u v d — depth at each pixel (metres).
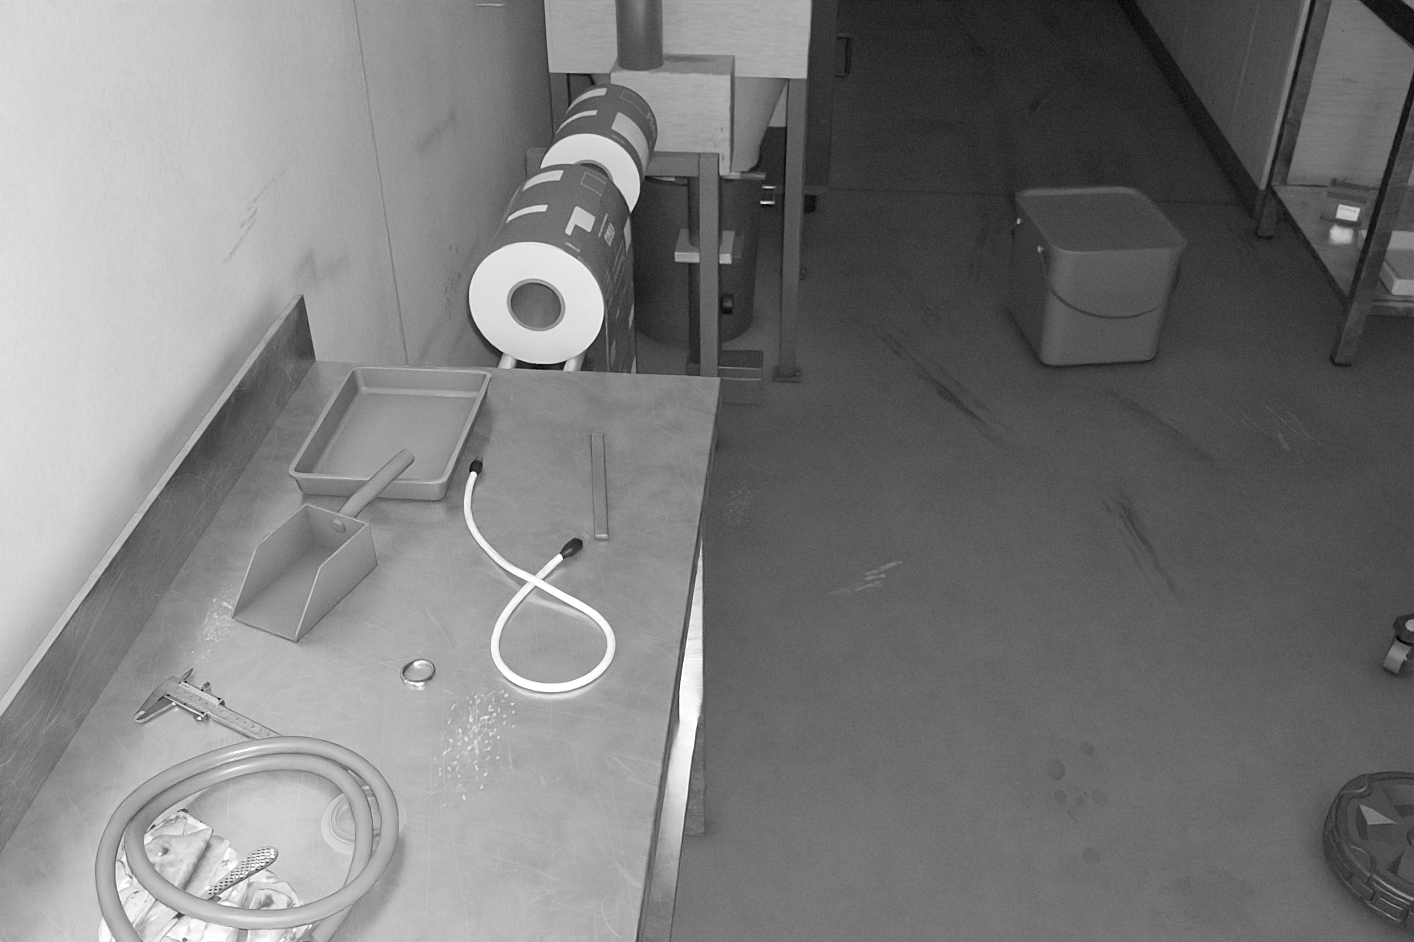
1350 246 3.574
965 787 2.245
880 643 2.543
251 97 1.611
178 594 1.366
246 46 1.588
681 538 1.440
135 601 1.303
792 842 2.152
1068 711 2.390
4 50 1.108
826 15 3.788
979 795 2.230
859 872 2.101
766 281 3.800
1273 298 3.706
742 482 2.984
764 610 2.625
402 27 2.181
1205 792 2.229
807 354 3.455
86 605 1.211
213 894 1.008
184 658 1.286
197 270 1.493
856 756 2.305
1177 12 5.117
